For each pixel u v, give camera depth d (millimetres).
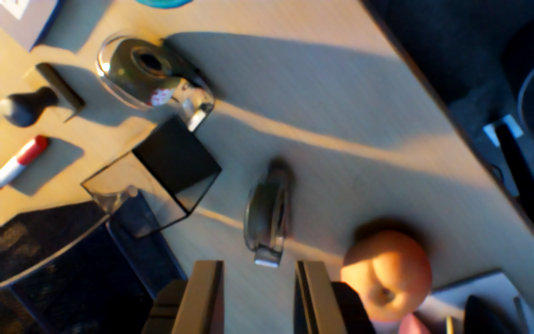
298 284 95
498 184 347
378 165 365
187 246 492
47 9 358
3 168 491
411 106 329
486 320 370
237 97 369
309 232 427
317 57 330
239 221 447
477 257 386
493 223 363
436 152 343
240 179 416
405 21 1034
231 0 325
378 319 352
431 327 439
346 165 374
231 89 366
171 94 338
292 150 381
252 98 365
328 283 90
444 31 1021
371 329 81
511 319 403
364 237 411
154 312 85
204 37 348
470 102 1092
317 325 75
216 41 346
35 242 436
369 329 81
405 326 422
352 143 360
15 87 436
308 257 446
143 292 543
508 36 988
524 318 367
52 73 403
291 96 353
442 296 412
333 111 350
